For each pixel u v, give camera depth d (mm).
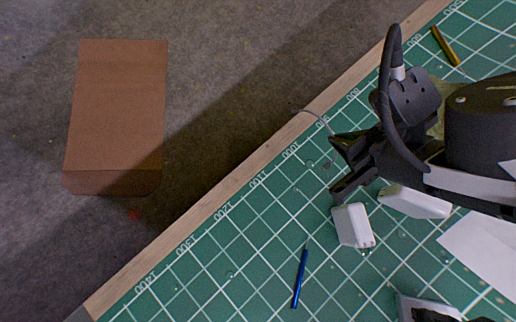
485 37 661
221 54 1677
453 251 551
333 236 554
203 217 560
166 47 1665
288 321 517
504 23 667
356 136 366
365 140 328
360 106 623
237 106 1596
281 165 588
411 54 655
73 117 1564
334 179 582
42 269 1378
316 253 546
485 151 212
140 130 1546
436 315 379
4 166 1496
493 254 552
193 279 532
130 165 1491
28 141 1530
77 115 1566
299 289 521
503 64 645
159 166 1495
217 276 533
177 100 1600
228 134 1554
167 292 526
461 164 231
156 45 1666
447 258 548
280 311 520
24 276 1372
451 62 648
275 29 1722
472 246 554
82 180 1471
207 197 570
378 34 1718
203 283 530
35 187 1470
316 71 1655
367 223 465
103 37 1692
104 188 1463
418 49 658
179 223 557
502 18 669
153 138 1538
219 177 1493
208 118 1576
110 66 1637
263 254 544
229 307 521
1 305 1349
